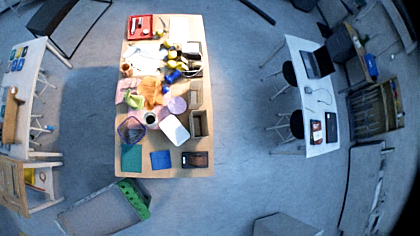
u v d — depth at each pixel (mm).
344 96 2151
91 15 2423
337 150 1907
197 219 1747
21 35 2395
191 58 1269
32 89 1324
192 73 1235
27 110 1267
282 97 2116
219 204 1792
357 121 1919
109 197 1153
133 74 1250
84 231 1060
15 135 1204
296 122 1528
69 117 2023
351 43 1598
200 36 1336
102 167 1888
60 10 1567
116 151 1121
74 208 1112
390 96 929
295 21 2505
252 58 2247
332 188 1742
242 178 1867
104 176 1862
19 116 1251
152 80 1204
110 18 2394
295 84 1632
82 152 1923
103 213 1117
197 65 1169
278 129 2009
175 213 1768
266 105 2086
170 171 1095
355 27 1646
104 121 2019
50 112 2034
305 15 2590
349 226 1113
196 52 1215
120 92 1212
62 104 2063
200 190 1839
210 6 2469
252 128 2014
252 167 1898
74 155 1910
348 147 1907
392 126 848
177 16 1386
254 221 1713
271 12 2513
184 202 1803
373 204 755
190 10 2434
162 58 1279
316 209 1675
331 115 1252
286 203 1753
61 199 1659
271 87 2148
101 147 1945
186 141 1143
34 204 1691
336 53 2081
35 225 1591
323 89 1350
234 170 1893
